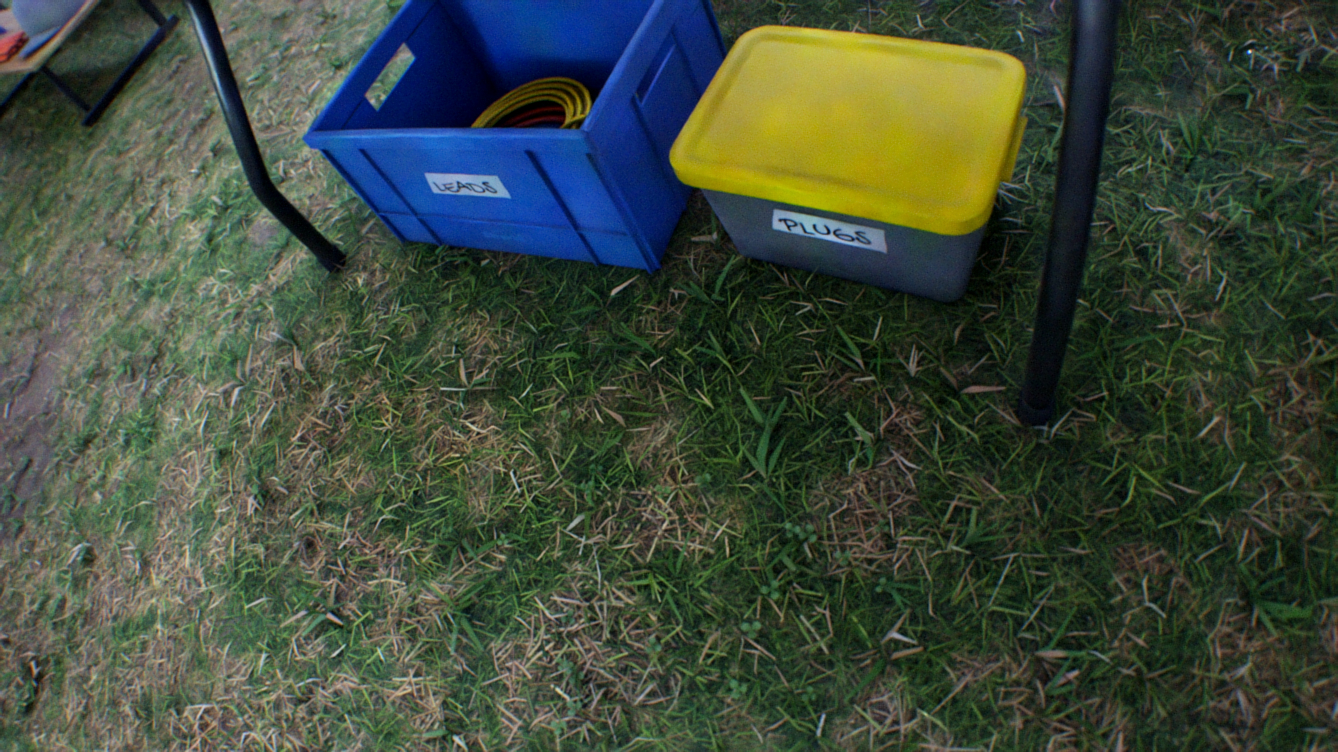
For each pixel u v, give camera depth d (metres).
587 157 0.704
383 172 0.873
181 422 1.029
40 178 1.749
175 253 1.250
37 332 1.315
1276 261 0.637
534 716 0.681
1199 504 0.576
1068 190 0.454
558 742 0.663
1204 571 0.551
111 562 0.956
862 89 0.688
